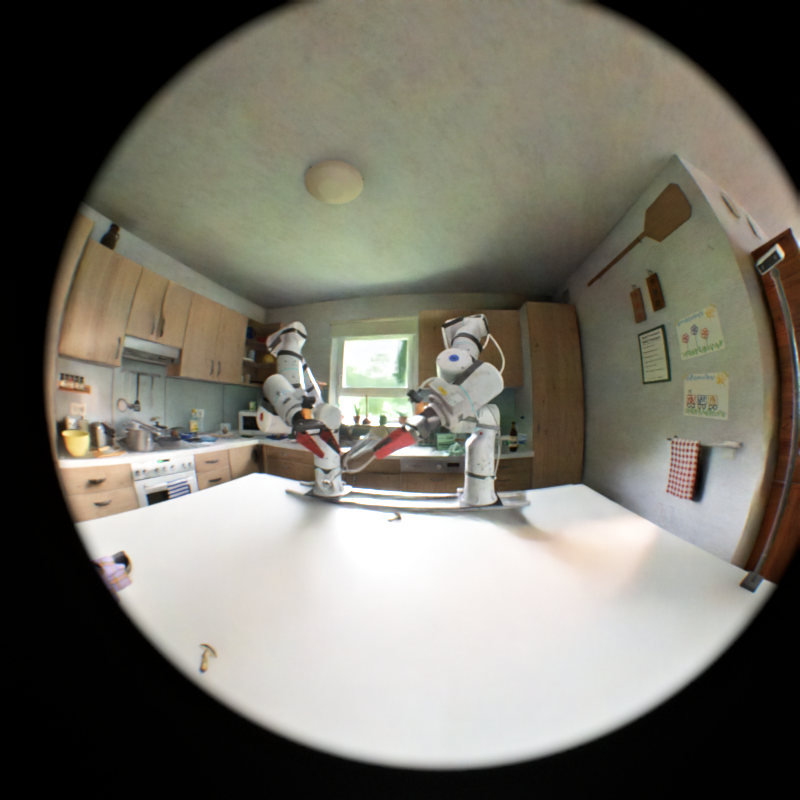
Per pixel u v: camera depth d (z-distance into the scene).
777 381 0.322
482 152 0.877
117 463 0.395
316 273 2.030
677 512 0.714
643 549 0.404
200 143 0.382
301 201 1.102
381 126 0.701
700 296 0.668
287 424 0.636
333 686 0.114
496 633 0.271
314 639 0.212
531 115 0.611
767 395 0.325
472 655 0.219
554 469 1.827
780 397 0.310
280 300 2.517
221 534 0.437
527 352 2.046
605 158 0.737
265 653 0.128
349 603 0.345
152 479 0.661
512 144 0.803
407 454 1.876
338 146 0.773
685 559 0.272
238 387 2.233
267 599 0.274
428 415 0.571
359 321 2.596
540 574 0.446
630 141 0.564
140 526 0.213
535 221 1.392
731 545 0.286
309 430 0.604
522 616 0.309
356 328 2.626
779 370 0.306
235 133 0.458
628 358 1.329
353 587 0.405
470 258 1.937
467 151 0.876
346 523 0.740
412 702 0.110
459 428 0.956
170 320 1.053
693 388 0.759
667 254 0.838
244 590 0.268
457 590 0.422
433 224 1.491
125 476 0.437
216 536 0.415
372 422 2.561
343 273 2.097
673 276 0.833
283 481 1.056
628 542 0.467
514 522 0.766
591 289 1.743
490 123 0.693
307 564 0.455
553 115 0.582
